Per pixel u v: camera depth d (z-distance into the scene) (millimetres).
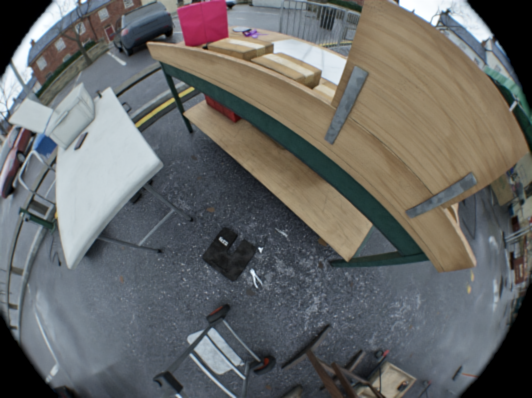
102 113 639
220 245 1072
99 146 528
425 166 198
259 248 1085
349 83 217
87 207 413
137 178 457
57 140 460
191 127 1446
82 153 521
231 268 1015
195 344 536
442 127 135
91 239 386
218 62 414
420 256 341
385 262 515
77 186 448
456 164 140
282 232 1123
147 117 1569
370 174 322
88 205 416
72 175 472
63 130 469
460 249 180
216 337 837
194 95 1747
